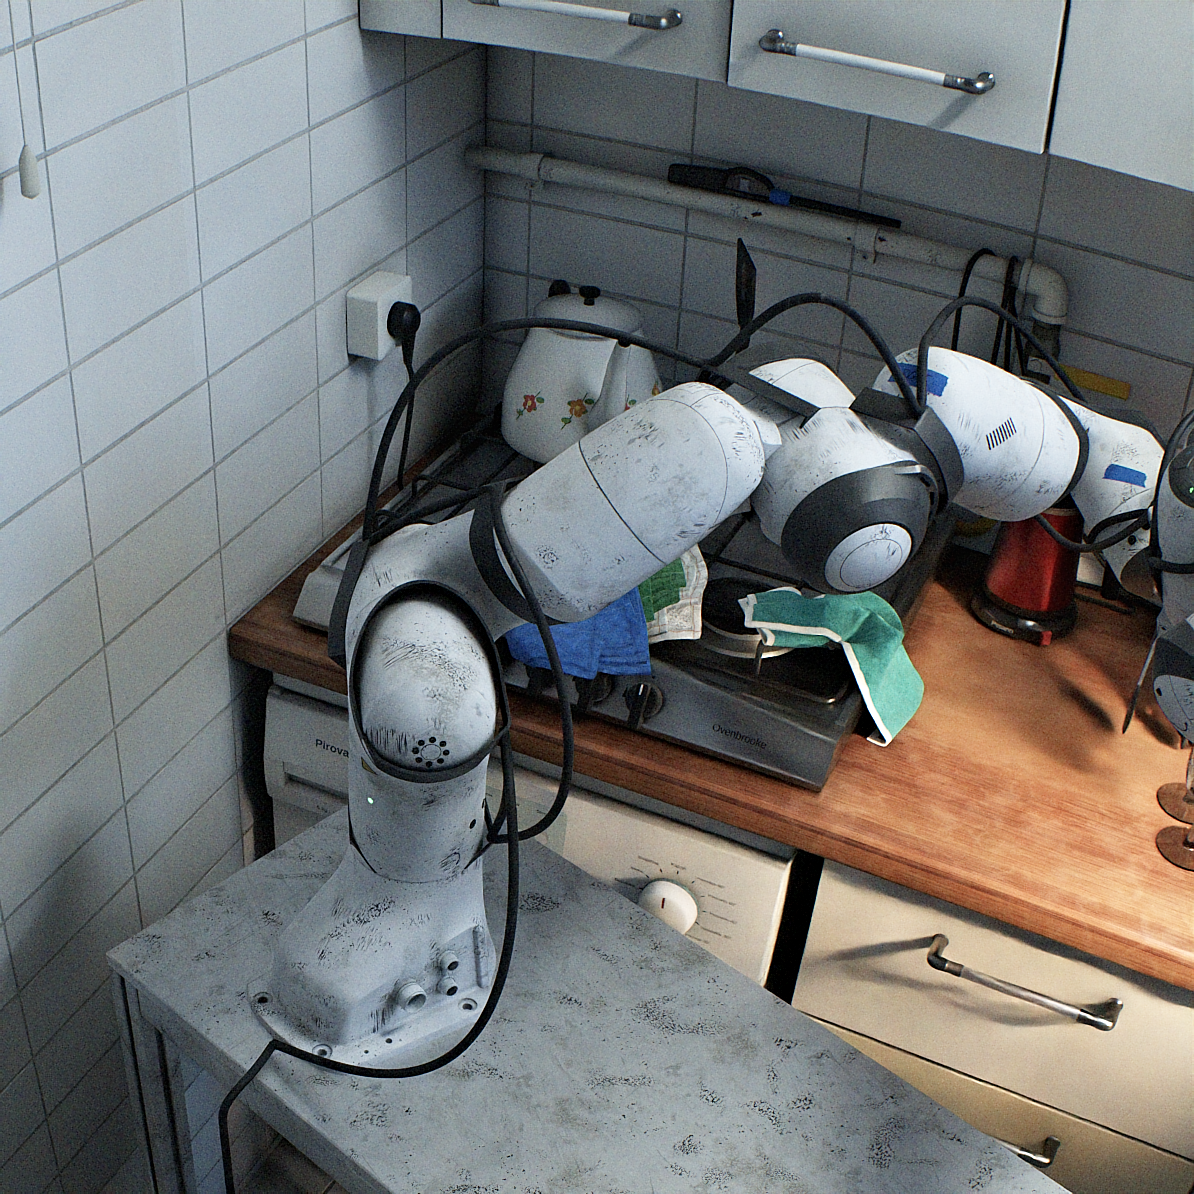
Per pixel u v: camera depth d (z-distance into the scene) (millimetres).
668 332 1960
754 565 1788
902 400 1146
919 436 1132
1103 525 1348
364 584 1284
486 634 1232
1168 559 1110
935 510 1168
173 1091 1648
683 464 1131
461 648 1204
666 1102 1383
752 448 1137
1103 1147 1610
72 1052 1828
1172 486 1052
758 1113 1370
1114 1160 1612
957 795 1571
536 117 1867
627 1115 1375
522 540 1184
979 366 1152
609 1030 1444
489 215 1986
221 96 1448
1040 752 1616
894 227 1680
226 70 1440
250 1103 1458
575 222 1931
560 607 1204
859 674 1607
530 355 1827
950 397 1134
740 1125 1362
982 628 1776
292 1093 1406
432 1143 1362
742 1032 1436
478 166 1891
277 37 1485
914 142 1649
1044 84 1268
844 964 1658
